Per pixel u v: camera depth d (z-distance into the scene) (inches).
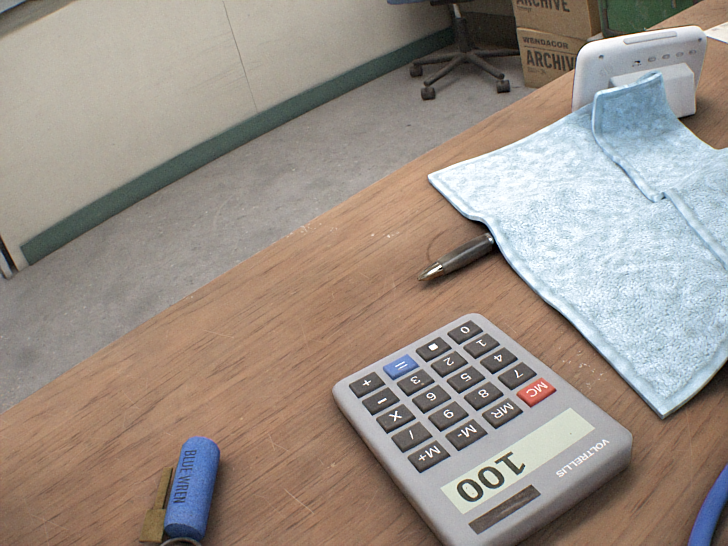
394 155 92.00
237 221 86.80
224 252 81.10
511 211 18.77
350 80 116.41
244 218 87.02
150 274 81.04
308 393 15.65
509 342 14.67
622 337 14.25
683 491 10.82
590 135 22.34
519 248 17.92
